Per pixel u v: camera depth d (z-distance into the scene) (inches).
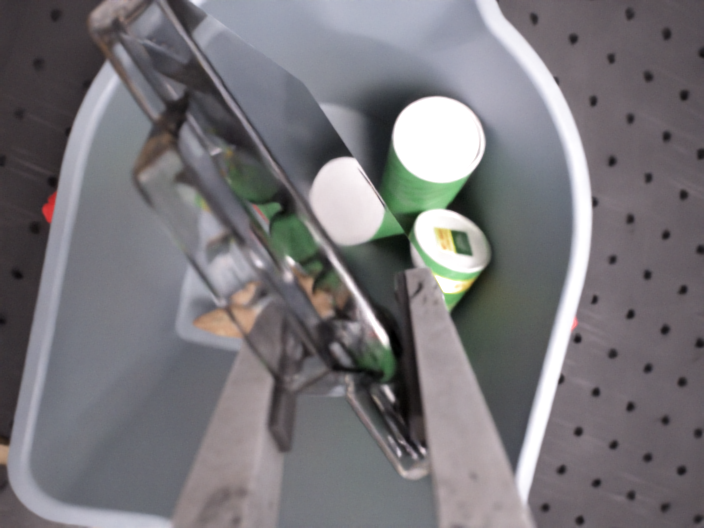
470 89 13.50
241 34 12.36
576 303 11.62
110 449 12.92
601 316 22.93
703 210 22.99
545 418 11.81
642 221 22.71
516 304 13.62
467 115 14.28
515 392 12.72
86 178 10.40
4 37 19.19
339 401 18.65
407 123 14.14
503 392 13.30
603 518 23.95
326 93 19.07
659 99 22.24
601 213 22.45
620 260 22.77
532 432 11.81
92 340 12.57
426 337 3.18
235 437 2.77
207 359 19.47
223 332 18.56
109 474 12.03
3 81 19.22
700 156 23.07
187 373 17.96
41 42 19.24
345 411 17.99
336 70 16.47
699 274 23.28
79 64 19.46
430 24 12.34
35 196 19.74
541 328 12.18
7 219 19.71
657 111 22.28
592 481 24.22
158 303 17.54
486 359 14.65
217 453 2.70
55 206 10.16
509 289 14.18
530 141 12.51
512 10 21.13
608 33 21.69
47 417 11.07
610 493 23.86
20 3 19.14
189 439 14.14
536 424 11.80
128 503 11.27
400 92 16.78
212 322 18.50
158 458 13.02
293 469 13.93
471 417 2.65
